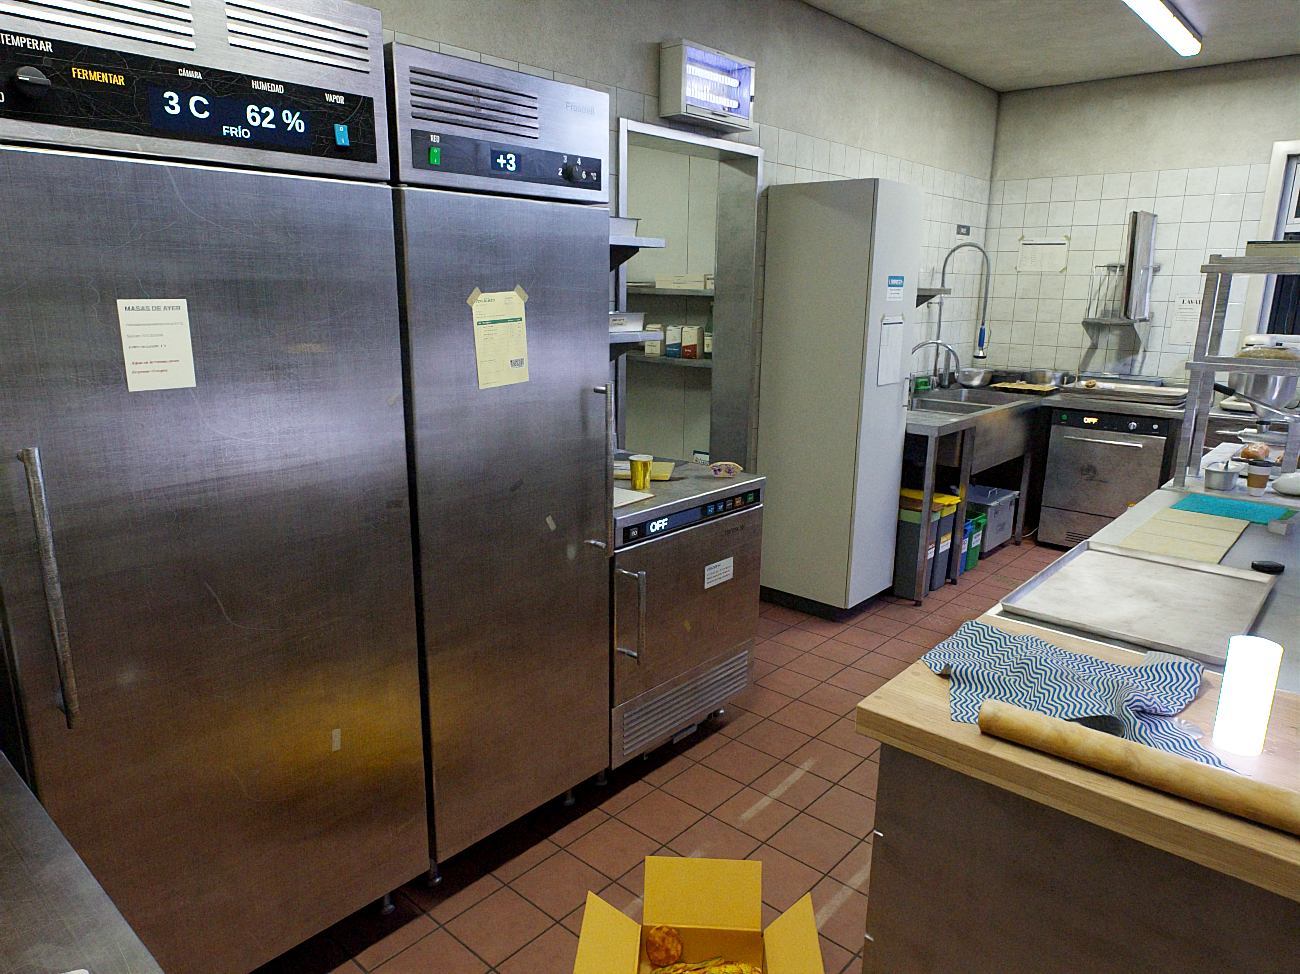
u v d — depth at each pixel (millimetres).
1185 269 5056
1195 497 2677
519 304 1995
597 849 2389
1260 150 4733
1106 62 4779
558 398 2137
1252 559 2083
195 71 1415
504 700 2172
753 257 3853
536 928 2095
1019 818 1216
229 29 1443
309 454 1672
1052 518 5137
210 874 1665
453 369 1890
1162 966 1121
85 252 1340
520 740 2239
